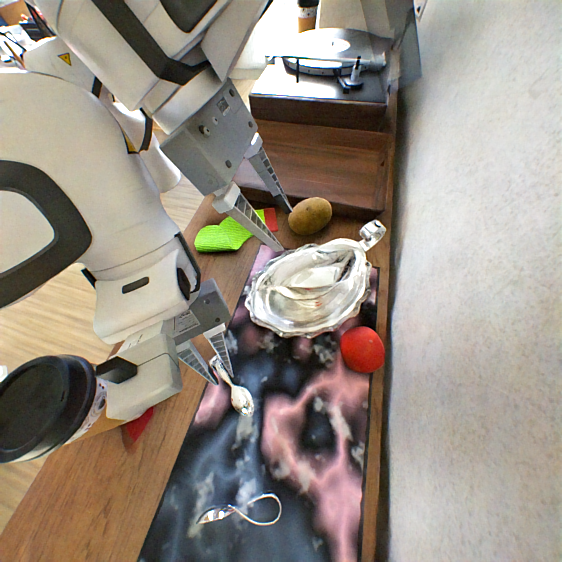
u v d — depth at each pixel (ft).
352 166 1.776
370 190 1.634
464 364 0.649
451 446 0.627
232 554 0.802
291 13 6.841
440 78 1.356
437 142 1.187
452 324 0.740
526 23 0.718
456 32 1.273
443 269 0.863
